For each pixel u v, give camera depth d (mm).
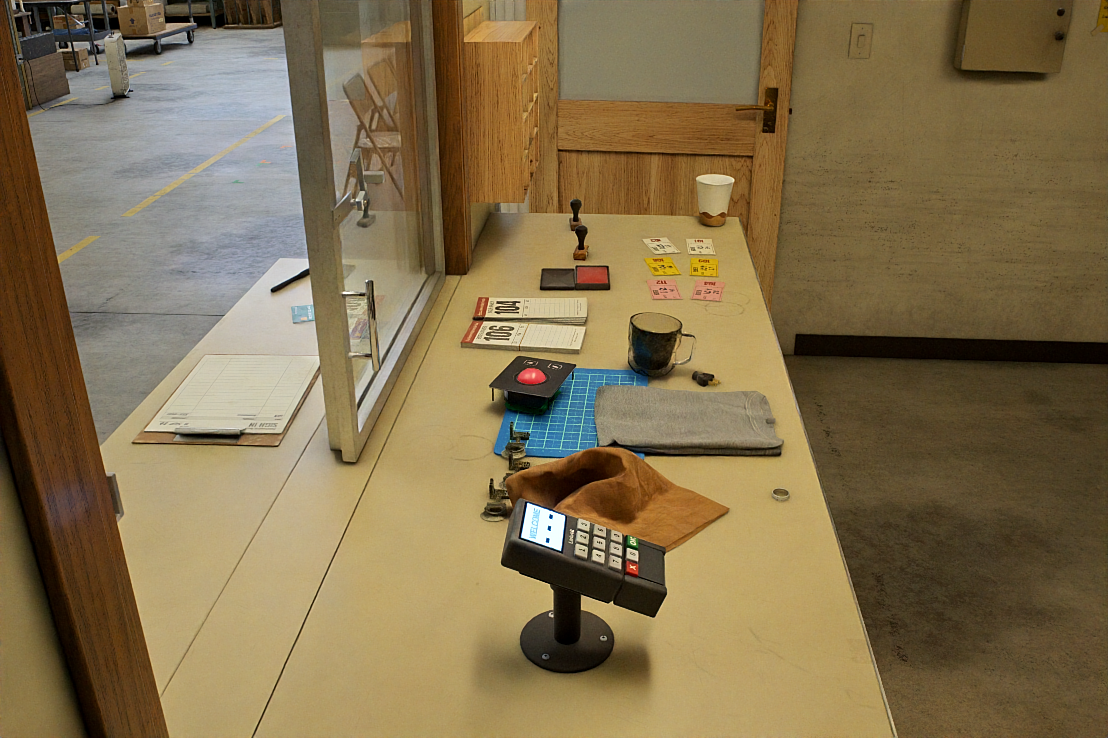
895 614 2538
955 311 3834
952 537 2838
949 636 2459
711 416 1544
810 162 3636
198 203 5980
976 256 3734
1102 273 3719
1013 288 3775
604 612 1145
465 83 2042
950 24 3390
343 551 1254
